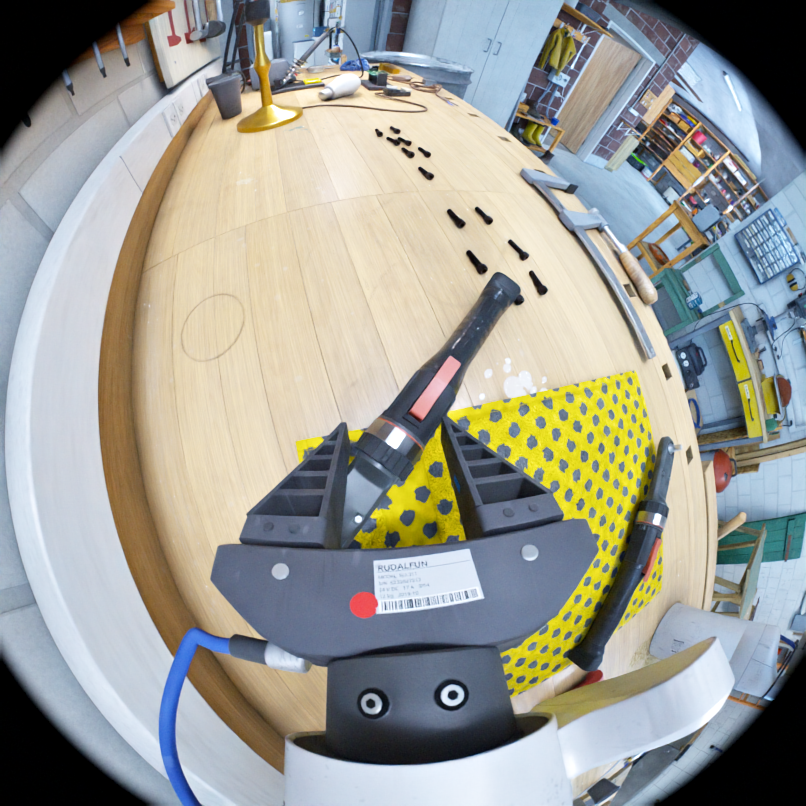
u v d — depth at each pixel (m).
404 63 0.560
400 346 0.208
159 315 0.183
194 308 0.190
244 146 0.252
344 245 0.223
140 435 0.160
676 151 1.863
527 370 0.220
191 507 0.158
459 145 0.304
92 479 0.083
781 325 0.479
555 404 0.212
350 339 0.203
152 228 0.202
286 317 0.200
